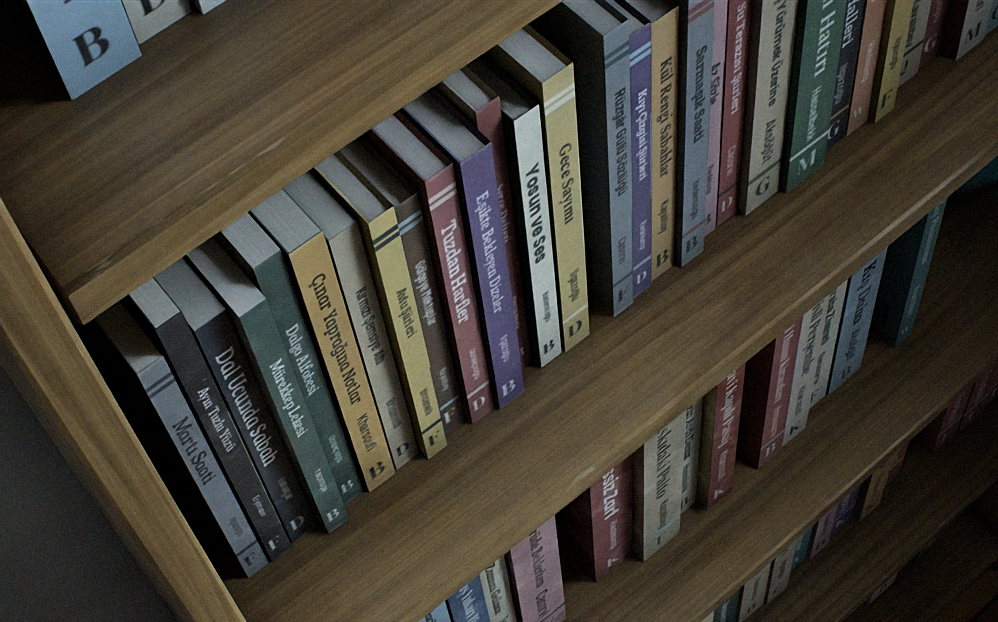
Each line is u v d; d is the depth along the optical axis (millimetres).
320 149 427
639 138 658
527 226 646
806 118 741
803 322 927
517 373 718
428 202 583
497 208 612
